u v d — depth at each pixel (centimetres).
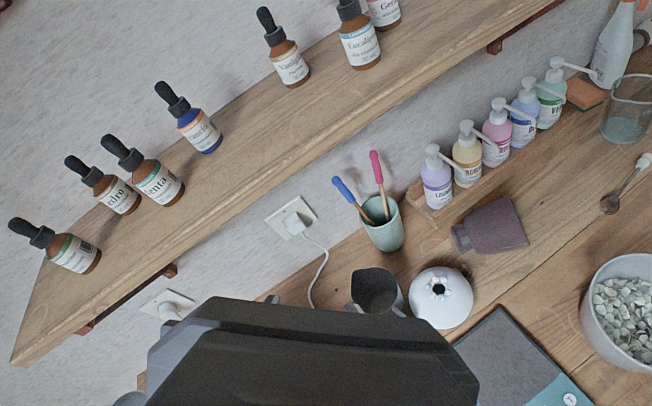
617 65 54.2
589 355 36.7
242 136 30.4
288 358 7.7
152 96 33.3
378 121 50.5
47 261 35.3
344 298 59.3
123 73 30.4
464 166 53.2
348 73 28.8
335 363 7.8
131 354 63.4
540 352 38.1
